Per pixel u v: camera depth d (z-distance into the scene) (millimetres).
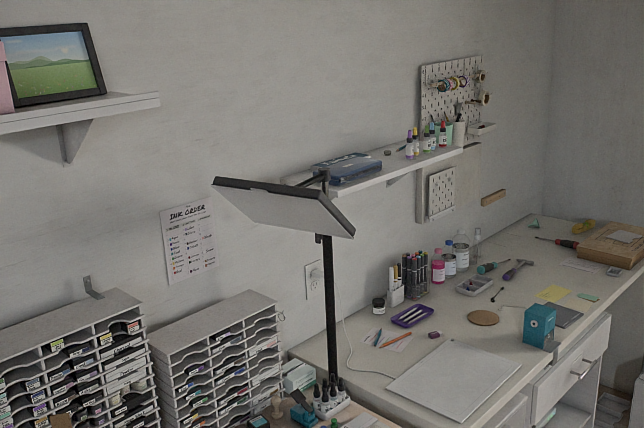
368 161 1738
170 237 1501
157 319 1525
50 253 1296
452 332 1945
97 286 1390
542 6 2637
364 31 1861
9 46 1146
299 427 1560
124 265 1429
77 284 1354
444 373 1726
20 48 1159
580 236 2646
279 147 1705
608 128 2715
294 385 1673
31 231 1258
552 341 1863
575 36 2709
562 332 1914
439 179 2235
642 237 2472
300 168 1780
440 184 2242
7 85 1008
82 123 1184
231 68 1537
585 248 2402
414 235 2272
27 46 1168
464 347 1848
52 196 1275
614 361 2832
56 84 1200
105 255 1389
